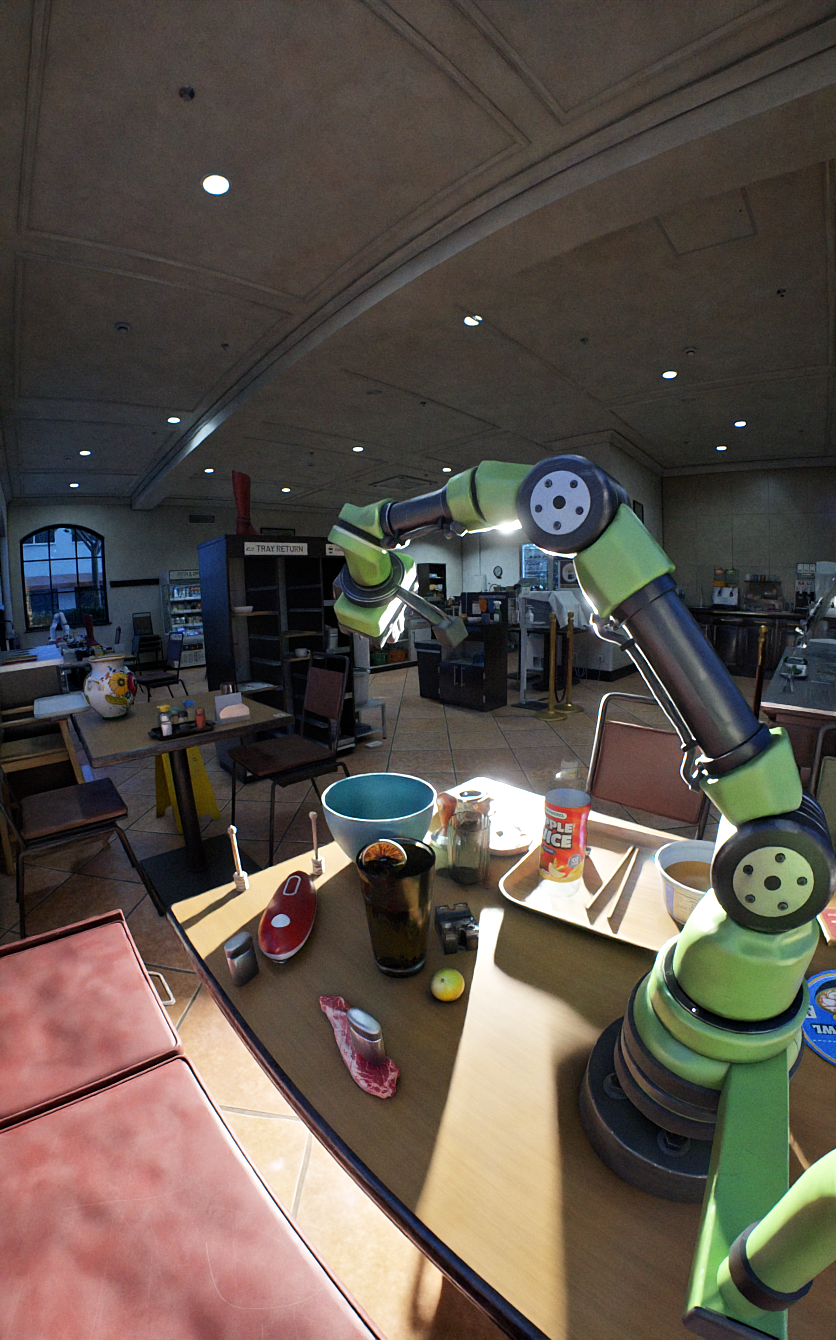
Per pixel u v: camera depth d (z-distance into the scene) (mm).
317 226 1832
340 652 3204
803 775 1030
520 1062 362
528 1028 402
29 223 1345
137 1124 456
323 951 533
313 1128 304
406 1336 382
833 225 1305
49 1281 233
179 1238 314
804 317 2123
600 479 249
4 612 5803
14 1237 265
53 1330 193
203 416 4294
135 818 2327
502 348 3263
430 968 502
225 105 1034
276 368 3233
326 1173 683
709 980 229
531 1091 328
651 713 4155
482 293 2508
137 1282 258
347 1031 400
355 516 393
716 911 246
